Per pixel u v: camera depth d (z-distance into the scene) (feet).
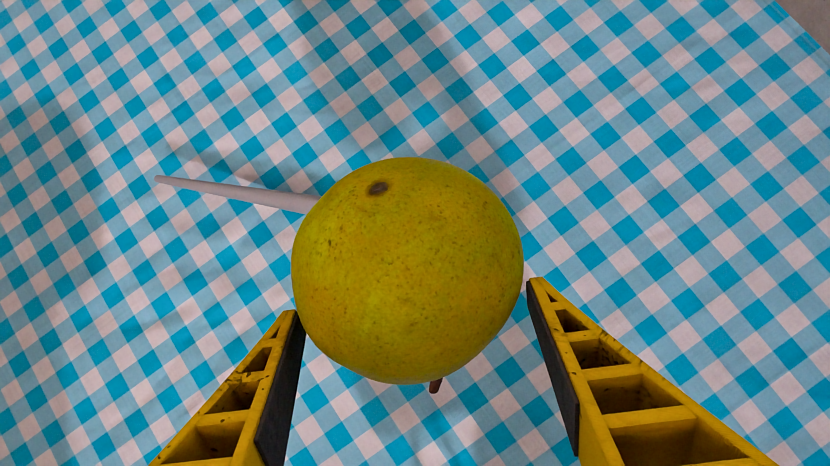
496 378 1.533
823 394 1.412
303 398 1.599
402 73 1.729
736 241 1.506
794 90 1.553
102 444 1.660
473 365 1.548
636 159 1.582
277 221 1.703
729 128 1.560
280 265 1.678
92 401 1.688
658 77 1.614
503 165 1.634
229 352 1.653
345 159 1.707
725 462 0.297
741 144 1.548
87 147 1.844
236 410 0.438
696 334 1.480
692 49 1.614
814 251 1.474
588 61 1.652
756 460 0.294
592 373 0.378
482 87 1.685
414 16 1.757
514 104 1.661
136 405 1.666
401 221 0.420
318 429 1.578
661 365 1.479
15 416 1.715
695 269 1.509
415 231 0.416
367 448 1.550
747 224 1.510
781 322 1.455
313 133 1.737
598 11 1.674
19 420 1.711
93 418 1.678
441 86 1.704
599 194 1.580
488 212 0.451
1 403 1.729
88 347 1.720
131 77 1.866
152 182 1.787
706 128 1.570
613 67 1.638
